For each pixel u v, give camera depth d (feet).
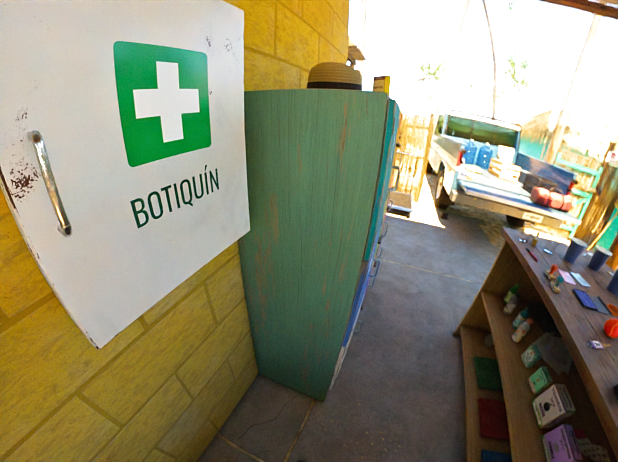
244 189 1.630
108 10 0.506
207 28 0.920
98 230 0.751
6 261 0.690
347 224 1.943
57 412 0.905
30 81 0.397
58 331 0.965
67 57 0.465
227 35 1.051
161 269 1.097
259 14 1.867
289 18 2.335
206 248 1.398
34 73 0.398
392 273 7.019
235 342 3.067
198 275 2.135
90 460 1.072
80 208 0.667
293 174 1.950
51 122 0.498
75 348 1.068
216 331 2.588
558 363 2.322
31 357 0.800
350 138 1.622
